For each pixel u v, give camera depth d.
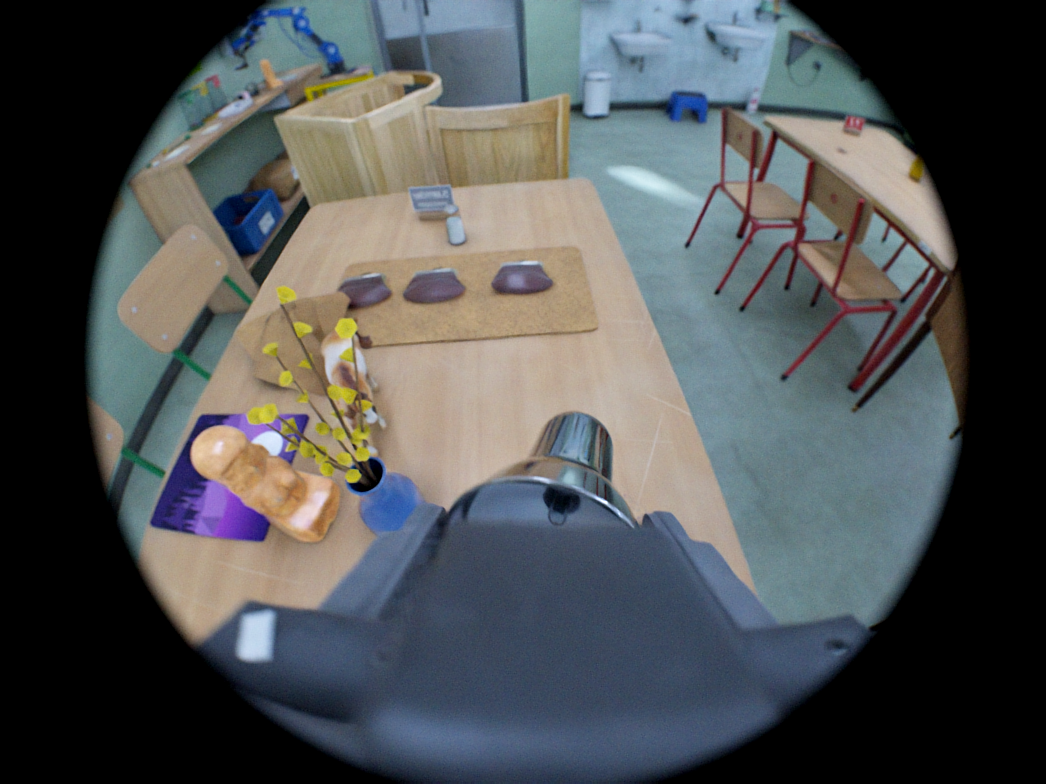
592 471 0.131
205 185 1.813
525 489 0.154
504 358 0.632
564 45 3.245
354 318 0.693
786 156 2.883
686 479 0.482
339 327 0.229
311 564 0.430
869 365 1.280
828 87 3.494
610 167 2.750
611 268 0.778
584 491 0.111
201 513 0.467
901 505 1.074
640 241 2.093
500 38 3.431
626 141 3.094
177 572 0.415
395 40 3.351
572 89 3.543
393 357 0.645
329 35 2.981
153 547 0.434
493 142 1.253
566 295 0.723
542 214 0.933
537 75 3.430
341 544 0.446
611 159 2.847
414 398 0.586
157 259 0.772
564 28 3.137
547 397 0.576
